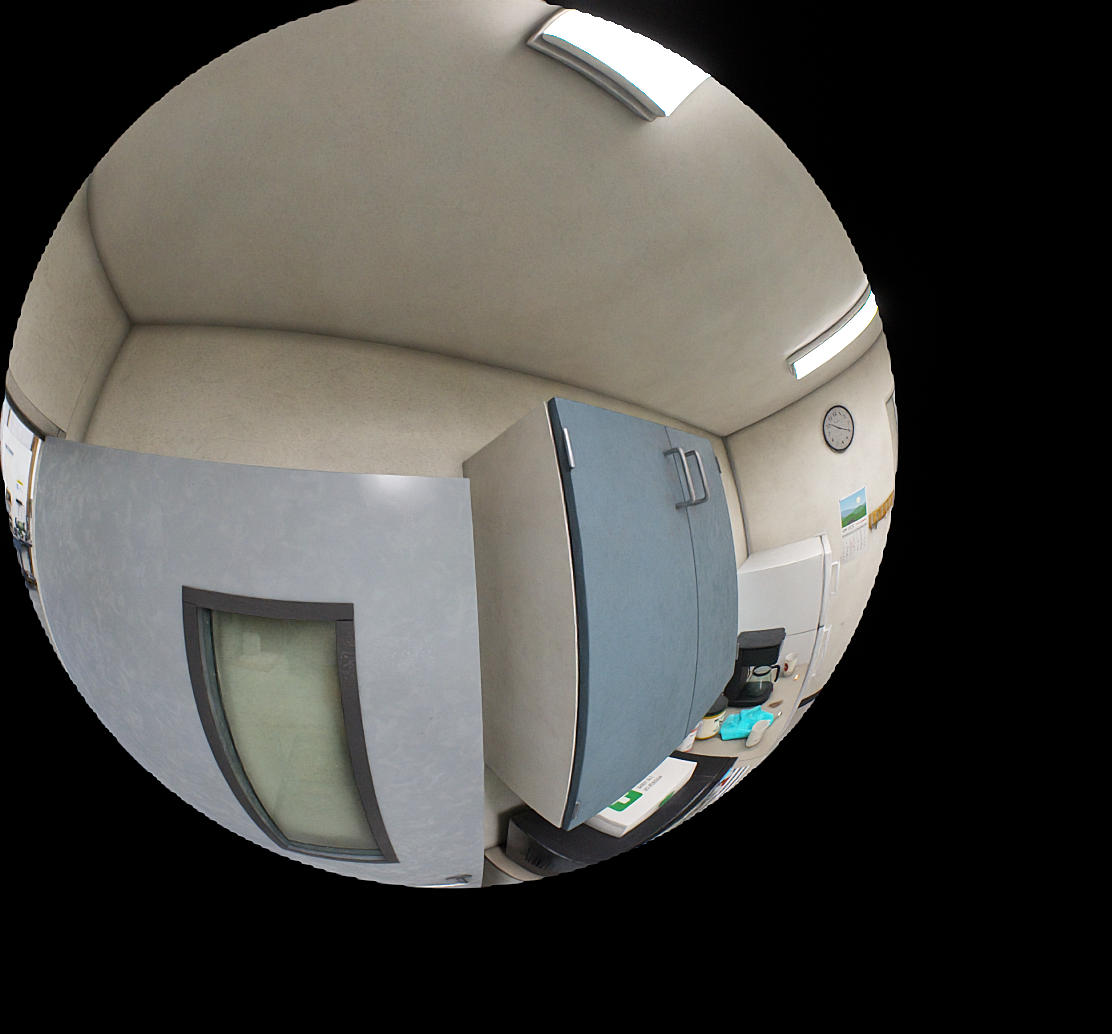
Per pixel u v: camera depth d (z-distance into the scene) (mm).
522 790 217
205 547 258
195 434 427
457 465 622
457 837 142
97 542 175
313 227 361
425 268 474
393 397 628
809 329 414
